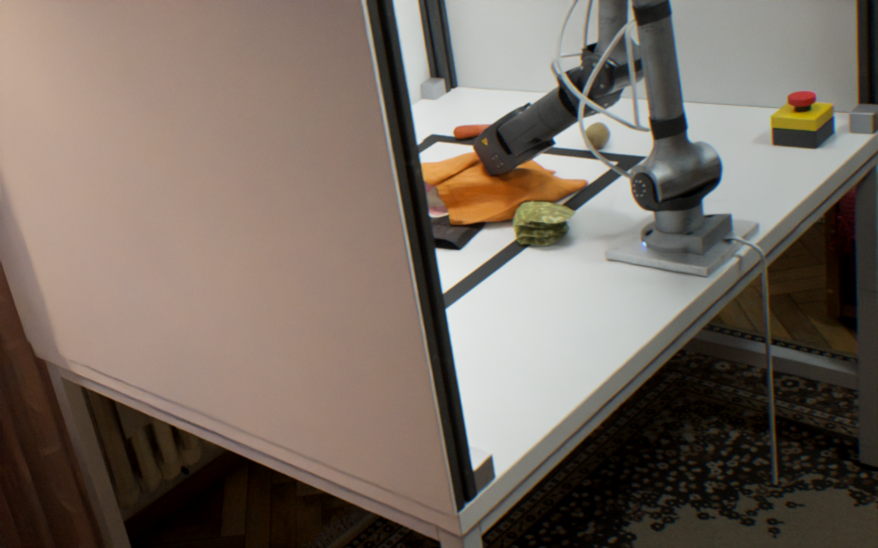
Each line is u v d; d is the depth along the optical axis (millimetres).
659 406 2540
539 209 1895
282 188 1343
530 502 2381
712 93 2165
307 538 2481
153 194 1554
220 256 1497
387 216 1230
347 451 1470
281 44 1240
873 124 1896
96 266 1758
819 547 2075
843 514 2128
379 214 1238
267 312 1472
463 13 2516
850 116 1917
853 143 1894
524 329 1674
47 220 1814
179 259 1574
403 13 2525
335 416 1457
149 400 1828
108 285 1756
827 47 1974
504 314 1724
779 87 2065
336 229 1302
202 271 1544
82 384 2011
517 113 1946
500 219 1968
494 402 1539
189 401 1721
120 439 2448
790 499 2195
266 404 1566
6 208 1904
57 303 1913
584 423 1523
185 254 1558
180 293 1610
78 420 2110
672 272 1701
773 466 1799
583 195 1989
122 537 2221
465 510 1374
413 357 1296
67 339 1943
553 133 1897
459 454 1355
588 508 2320
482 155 2023
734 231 1727
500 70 2507
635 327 1604
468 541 1406
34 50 1625
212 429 1717
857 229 2024
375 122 1184
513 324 1693
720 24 2097
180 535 2606
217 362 1614
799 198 1788
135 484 2507
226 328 1560
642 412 2537
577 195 1995
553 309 1700
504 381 1575
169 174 1505
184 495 2694
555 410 1489
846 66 1964
